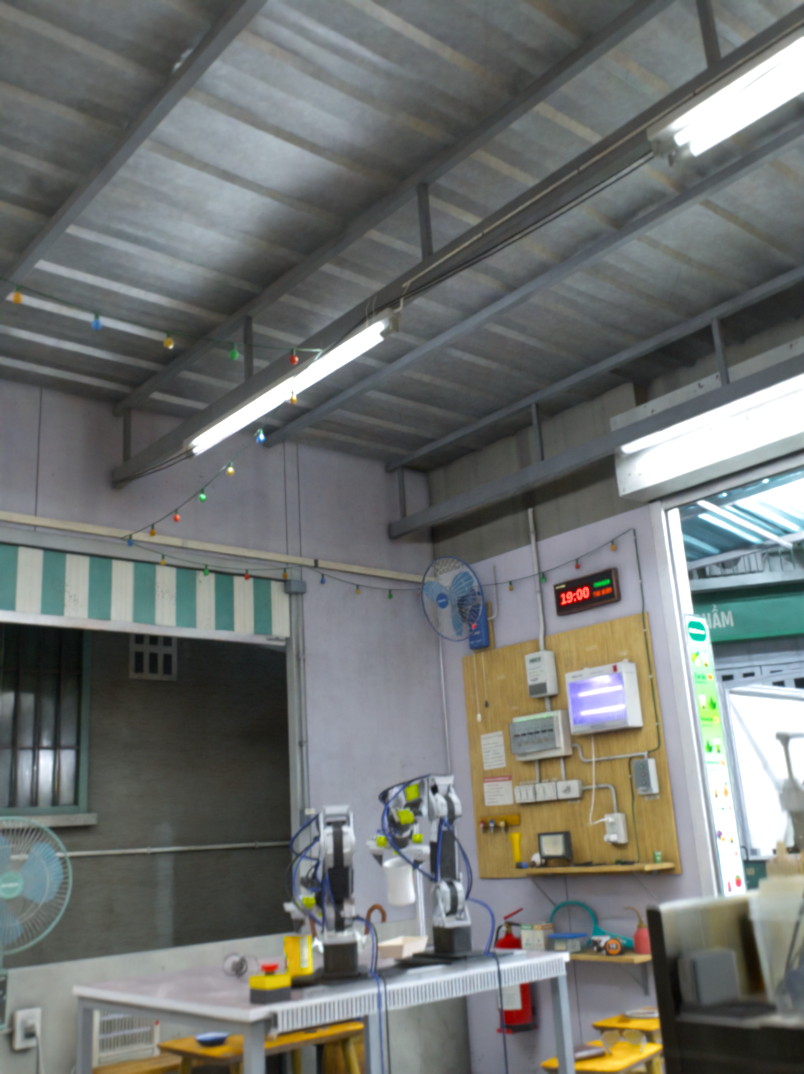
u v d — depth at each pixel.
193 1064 3.624
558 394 4.645
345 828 2.422
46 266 3.391
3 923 3.366
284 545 4.910
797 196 3.366
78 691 4.981
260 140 2.881
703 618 4.453
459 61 2.624
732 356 4.416
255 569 4.700
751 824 5.486
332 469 5.235
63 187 3.014
